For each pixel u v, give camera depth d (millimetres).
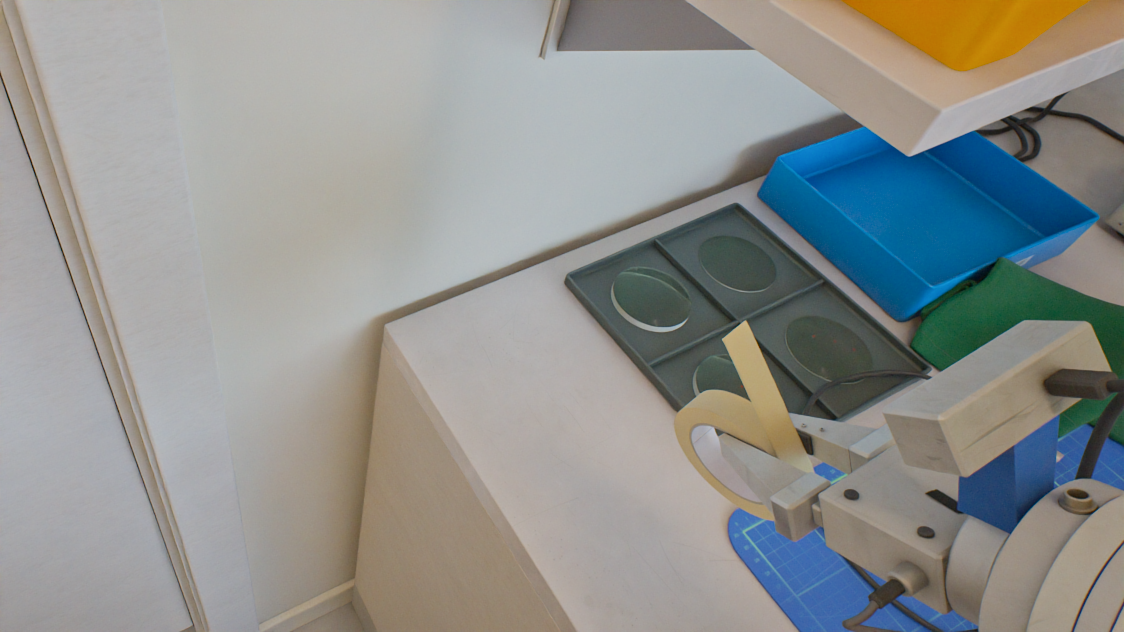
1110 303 721
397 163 609
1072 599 288
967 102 273
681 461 645
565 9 562
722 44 450
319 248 640
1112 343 695
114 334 602
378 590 1104
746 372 429
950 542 344
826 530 392
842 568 585
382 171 608
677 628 561
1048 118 928
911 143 281
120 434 815
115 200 485
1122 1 312
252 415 779
